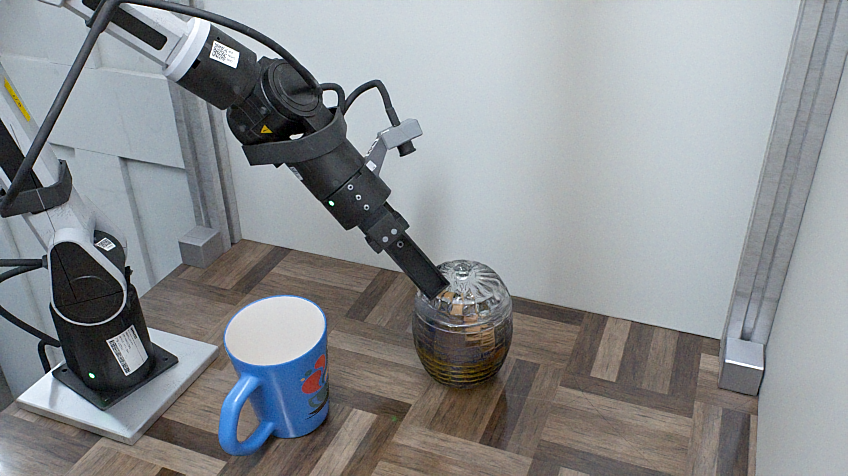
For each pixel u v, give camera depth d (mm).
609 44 709
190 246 943
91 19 580
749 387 740
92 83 1134
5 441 712
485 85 776
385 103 696
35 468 683
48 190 633
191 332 846
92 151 1208
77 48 1111
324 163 674
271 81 647
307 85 676
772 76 669
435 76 792
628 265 816
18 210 632
